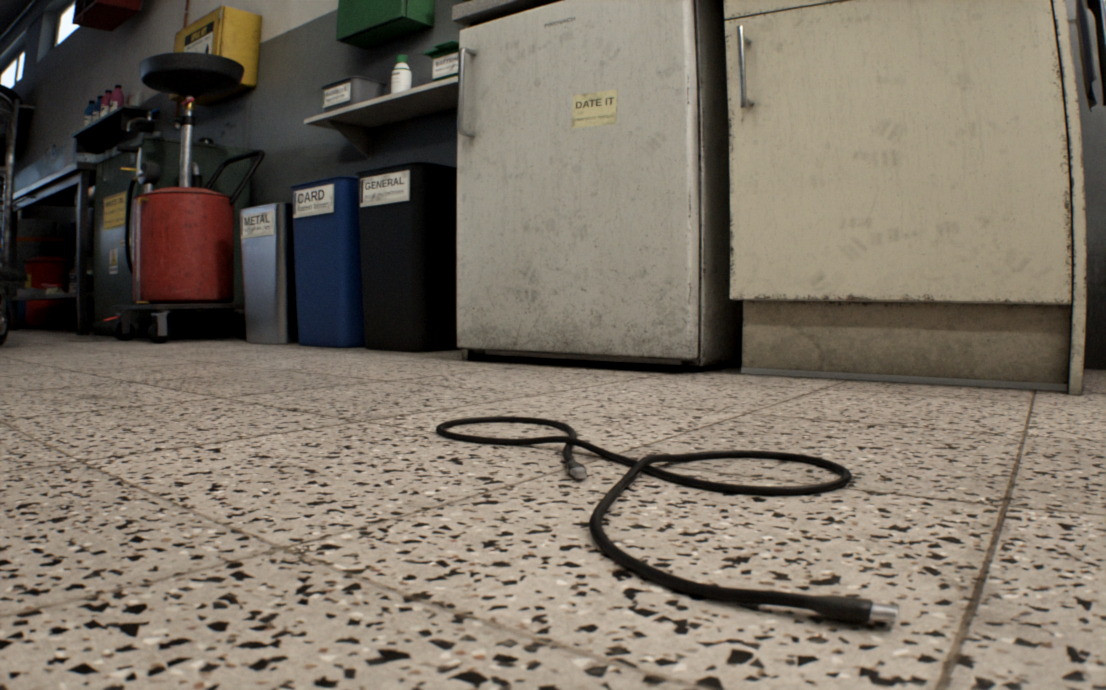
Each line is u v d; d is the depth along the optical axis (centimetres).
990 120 99.8
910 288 109.7
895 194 109.9
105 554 33.6
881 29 108.0
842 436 68.5
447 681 23.2
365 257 198.5
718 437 69.1
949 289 106.1
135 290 244.3
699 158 130.1
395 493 48.3
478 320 157.3
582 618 28.6
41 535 35.5
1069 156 95.0
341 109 241.1
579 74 138.1
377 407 89.0
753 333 132.8
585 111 137.8
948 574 31.5
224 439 66.2
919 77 105.5
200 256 244.1
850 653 24.4
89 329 391.0
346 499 46.5
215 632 25.9
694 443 66.2
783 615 28.3
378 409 87.3
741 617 28.3
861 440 66.2
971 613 26.9
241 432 70.2
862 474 52.6
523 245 148.9
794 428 73.5
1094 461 53.0
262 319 232.0
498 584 32.3
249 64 305.9
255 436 68.2
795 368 128.5
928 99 105.1
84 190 303.1
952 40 101.5
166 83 242.6
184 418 78.0
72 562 32.0
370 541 38.1
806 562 34.4
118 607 27.3
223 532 38.5
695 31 128.1
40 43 529.1
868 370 120.7
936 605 28.1
